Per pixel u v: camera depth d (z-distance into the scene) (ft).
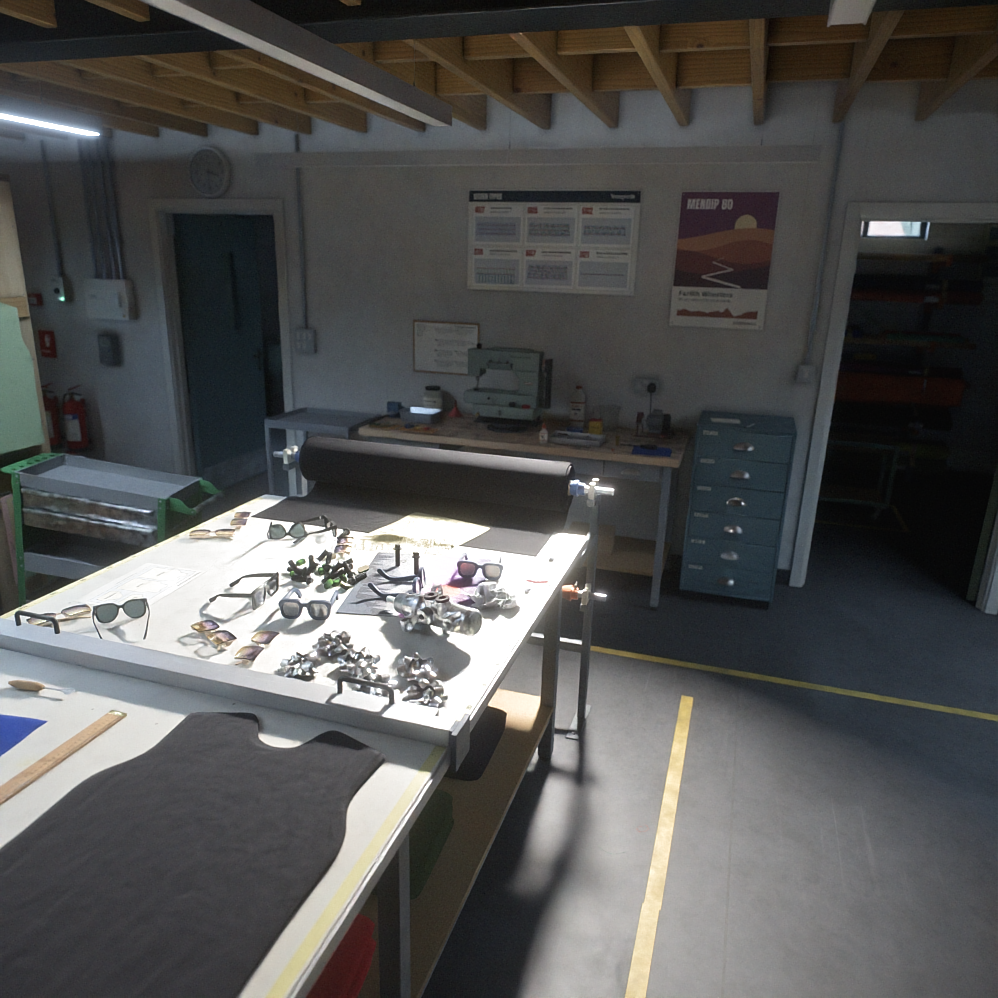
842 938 7.161
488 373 15.776
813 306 13.582
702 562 14.000
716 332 14.200
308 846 4.082
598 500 9.461
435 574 7.691
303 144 15.613
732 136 13.226
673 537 15.551
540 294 14.996
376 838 4.195
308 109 13.160
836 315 13.469
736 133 13.195
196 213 17.023
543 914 7.331
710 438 13.334
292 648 6.190
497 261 15.051
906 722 10.617
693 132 13.392
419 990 5.663
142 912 3.647
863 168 12.771
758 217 13.434
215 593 7.147
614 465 13.241
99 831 4.146
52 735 5.002
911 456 22.778
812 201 13.132
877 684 11.569
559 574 7.802
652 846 8.226
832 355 13.668
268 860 3.980
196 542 8.384
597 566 14.057
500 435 14.198
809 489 14.433
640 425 14.458
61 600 6.917
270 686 5.392
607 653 12.261
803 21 8.716
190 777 4.591
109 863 3.932
